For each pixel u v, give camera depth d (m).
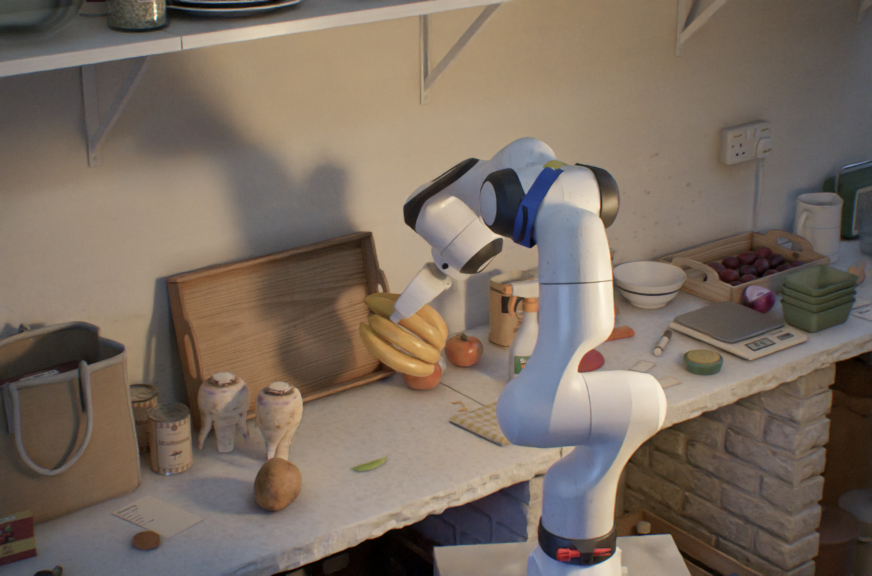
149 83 2.840
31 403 2.596
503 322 3.361
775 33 3.847
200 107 2.918
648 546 2.642
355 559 3.293
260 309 3.089
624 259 3.741
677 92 3.693
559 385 2.310
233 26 2.534
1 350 2.750
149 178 2.894
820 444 3.518
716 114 3.798
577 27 3.441
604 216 2.421
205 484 2.810
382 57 3.141
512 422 2.317
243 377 3.069
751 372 3.268
